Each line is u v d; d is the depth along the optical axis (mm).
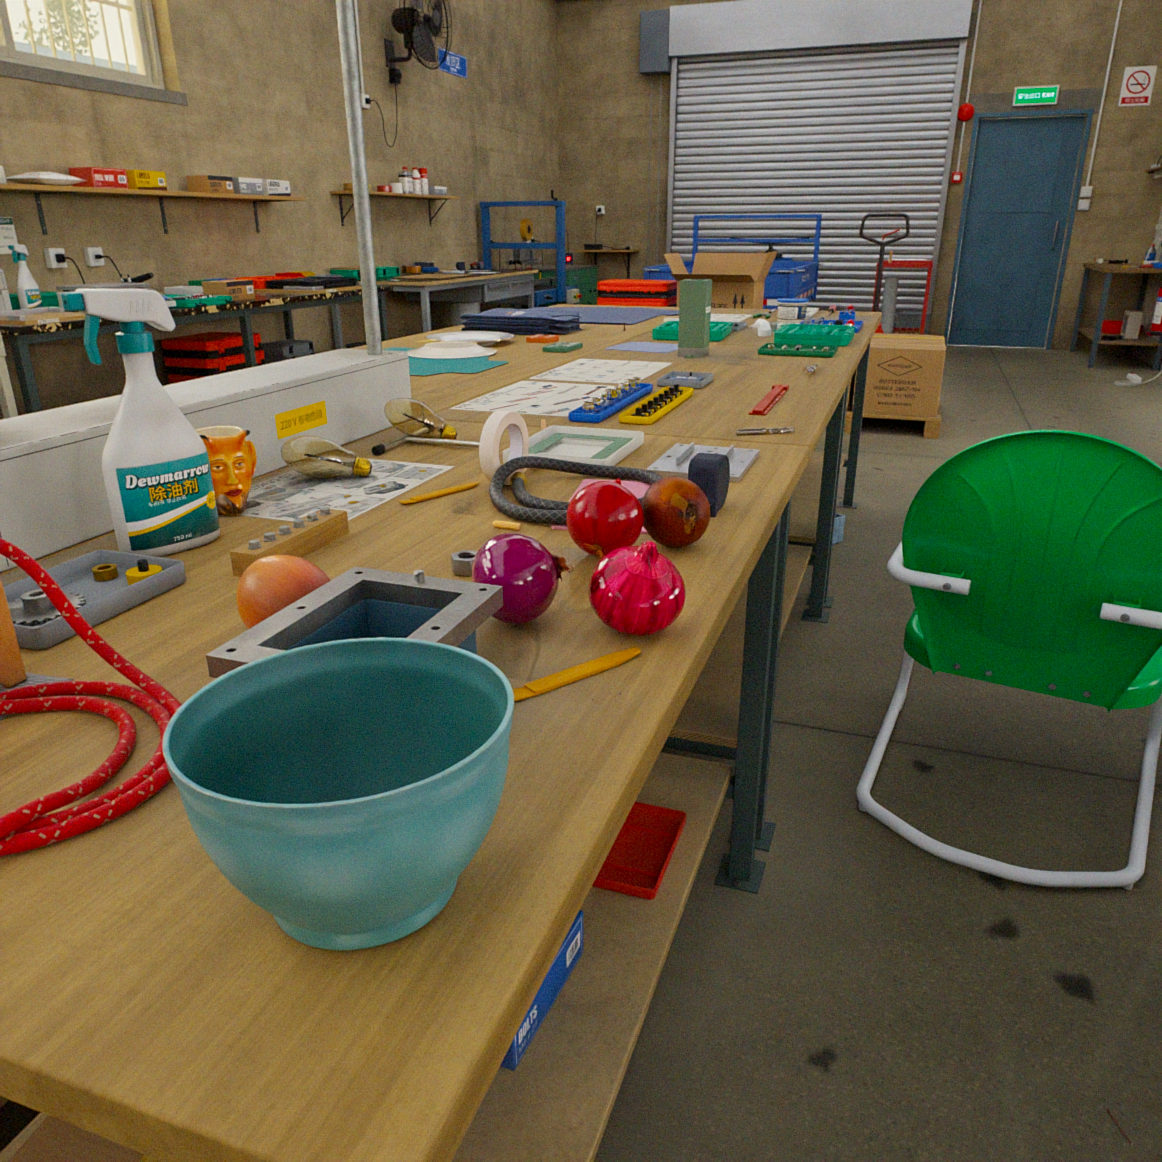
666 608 733
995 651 1690
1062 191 8331
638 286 5459
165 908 459
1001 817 1836
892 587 3008
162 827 521
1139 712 2229
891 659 2508
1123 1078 1273
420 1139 342
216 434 1100
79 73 4329
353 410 1454
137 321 889
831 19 8252
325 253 6115
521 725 627
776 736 2131
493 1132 967
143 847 504
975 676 1741
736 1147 1180
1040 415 5726
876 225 8838
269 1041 384
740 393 1873
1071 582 1524
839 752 2065
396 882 391
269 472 1280
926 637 1739
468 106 7715
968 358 8205
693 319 2359
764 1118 1218
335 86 6003
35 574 645
